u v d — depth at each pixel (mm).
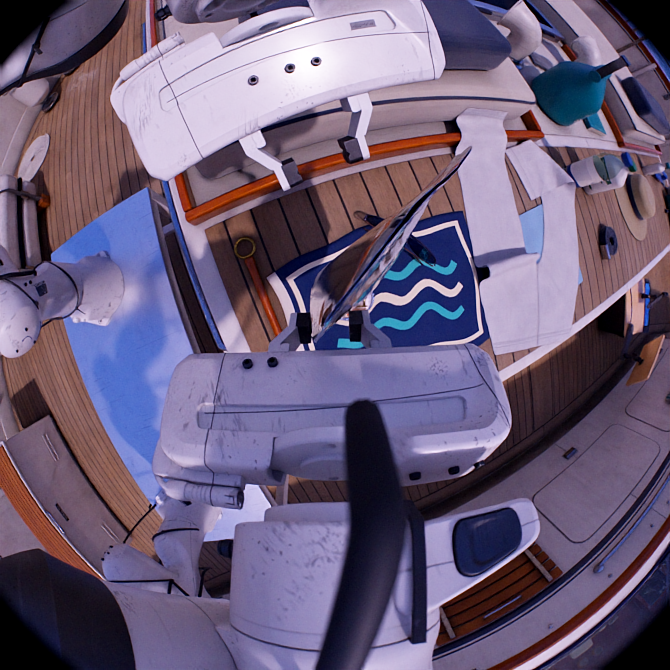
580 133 491
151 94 90
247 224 448
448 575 65
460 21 217
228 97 107
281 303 470
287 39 91
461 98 346
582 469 957
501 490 1173
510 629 450
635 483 639
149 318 553
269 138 349
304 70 106
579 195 518
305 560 66
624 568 349
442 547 72
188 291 1010
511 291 522
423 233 484
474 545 73
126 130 836
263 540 75
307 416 136
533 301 531
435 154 469
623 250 568
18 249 621
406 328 507
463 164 471
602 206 534
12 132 492
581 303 561
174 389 144
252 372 153
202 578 370
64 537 638
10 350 194
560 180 477
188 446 119
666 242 623
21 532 591
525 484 1119
